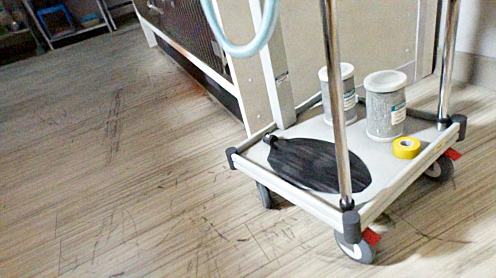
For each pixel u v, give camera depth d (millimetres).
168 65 2296
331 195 734
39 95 2381
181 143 1380
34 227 1143
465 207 818
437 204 842
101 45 3307
